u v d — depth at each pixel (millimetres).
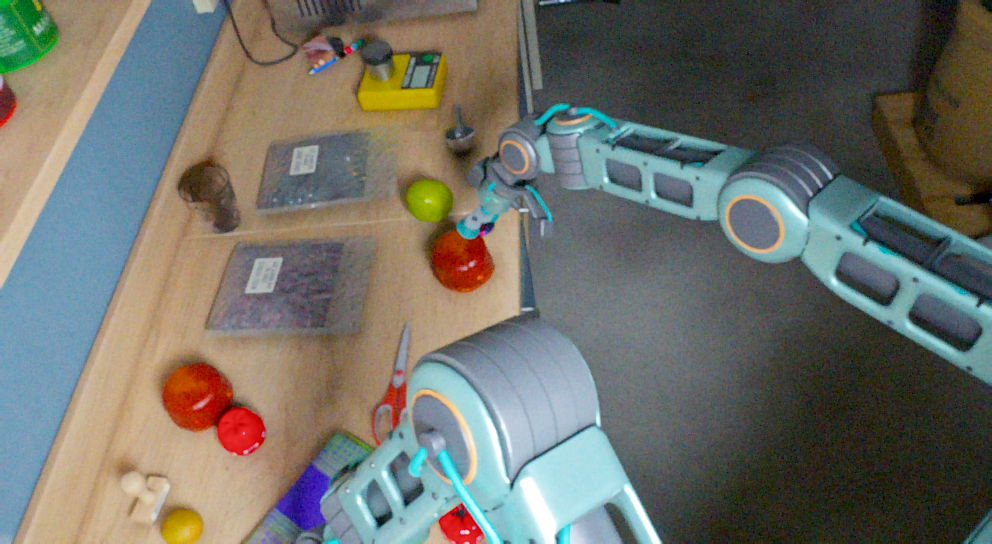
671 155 847
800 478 1885
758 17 3037
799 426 1968
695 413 2032
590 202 2554
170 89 1464
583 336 2232
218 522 1059
